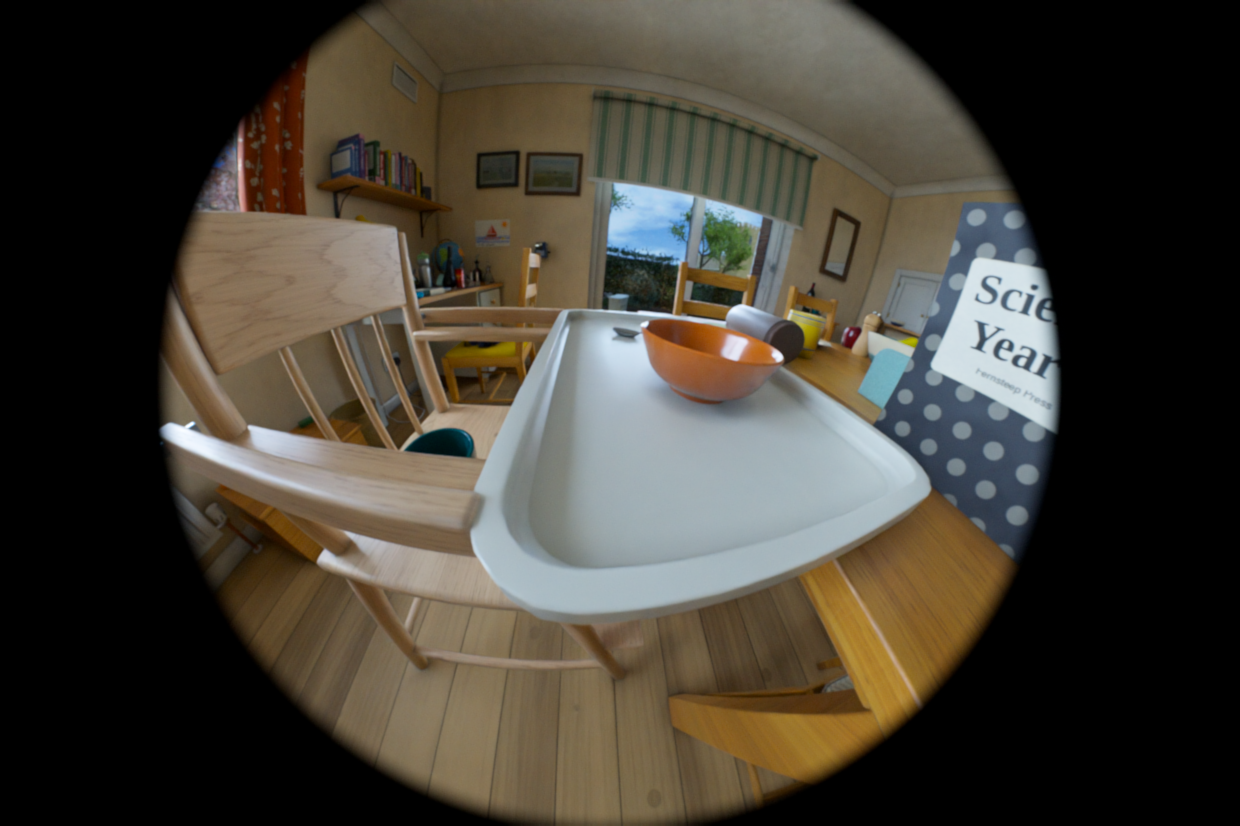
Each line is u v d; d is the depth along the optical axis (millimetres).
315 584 365
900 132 664
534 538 78
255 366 435
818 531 65
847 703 70
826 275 1743
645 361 257
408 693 252
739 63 738
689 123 1180
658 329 222
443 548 66
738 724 141
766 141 1207
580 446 127
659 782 170
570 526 84
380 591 201
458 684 308
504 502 75
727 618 508
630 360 255
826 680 153
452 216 1437
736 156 1282
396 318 809
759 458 127
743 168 1322
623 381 206
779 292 1833
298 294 134
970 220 67
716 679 364
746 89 929
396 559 174
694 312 994
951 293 94
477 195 1387
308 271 140
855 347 599
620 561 73
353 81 422
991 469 64
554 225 1548
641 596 50
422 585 161
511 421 113
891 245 1436
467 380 1694
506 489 80
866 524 63
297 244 121
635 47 765
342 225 166
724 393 151
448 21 469
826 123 948
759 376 138
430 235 1401
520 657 399
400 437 1044
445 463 115
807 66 589
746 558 59
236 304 78
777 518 89
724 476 114
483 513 67
